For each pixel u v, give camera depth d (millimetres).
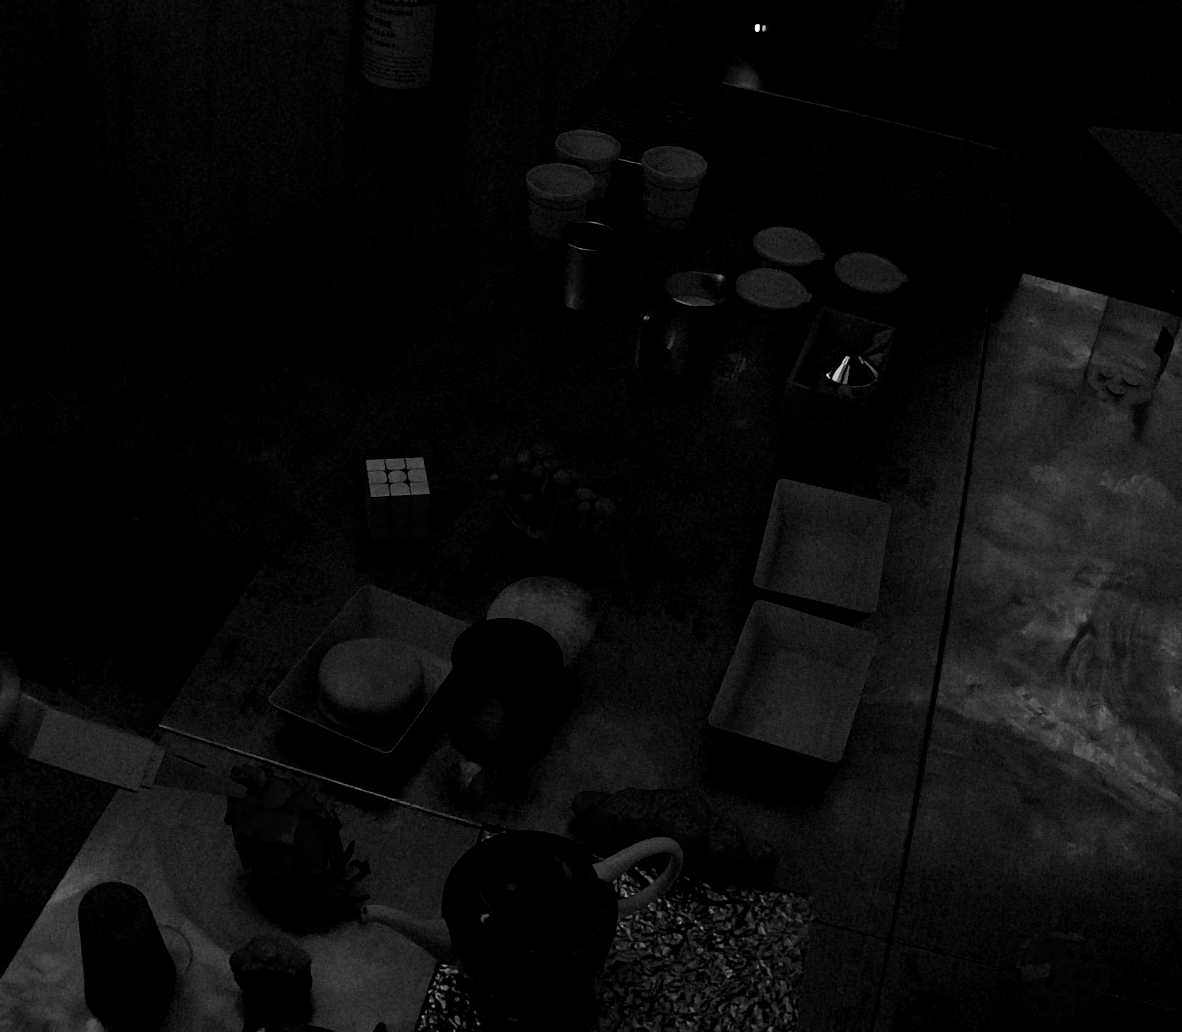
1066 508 1635
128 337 3277
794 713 1371
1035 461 1693
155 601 2688
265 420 3103
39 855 2248
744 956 1171
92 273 3358
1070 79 1840
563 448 1626
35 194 3050
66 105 3065
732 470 1626
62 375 3155
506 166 2922
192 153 3093
